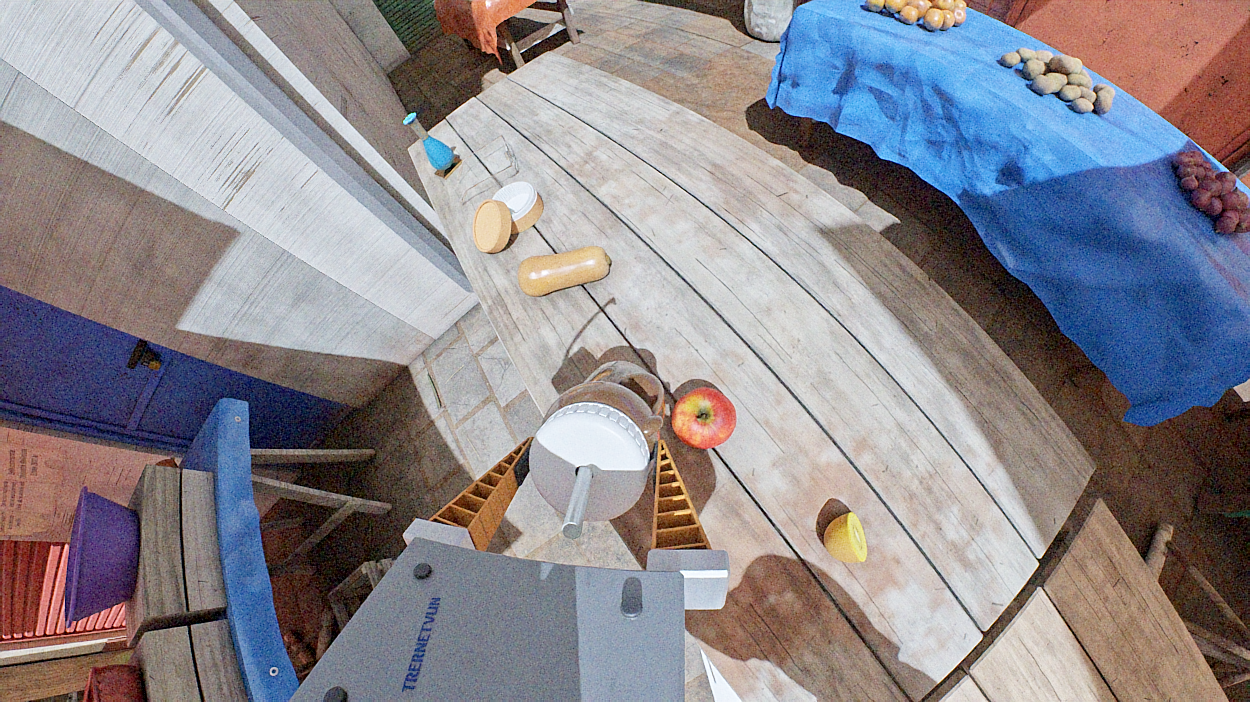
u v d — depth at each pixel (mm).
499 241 522
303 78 556
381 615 74
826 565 294
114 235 418
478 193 641
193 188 523
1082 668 157
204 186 542
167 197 483
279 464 1405
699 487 360
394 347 1420
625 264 484
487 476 166
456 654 66
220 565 532
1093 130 434
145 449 773
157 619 334
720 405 330
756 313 412
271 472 1362
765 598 299
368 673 57
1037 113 500
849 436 334
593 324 463
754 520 332
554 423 169
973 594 230
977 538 250
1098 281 514
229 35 381
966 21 681
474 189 650
